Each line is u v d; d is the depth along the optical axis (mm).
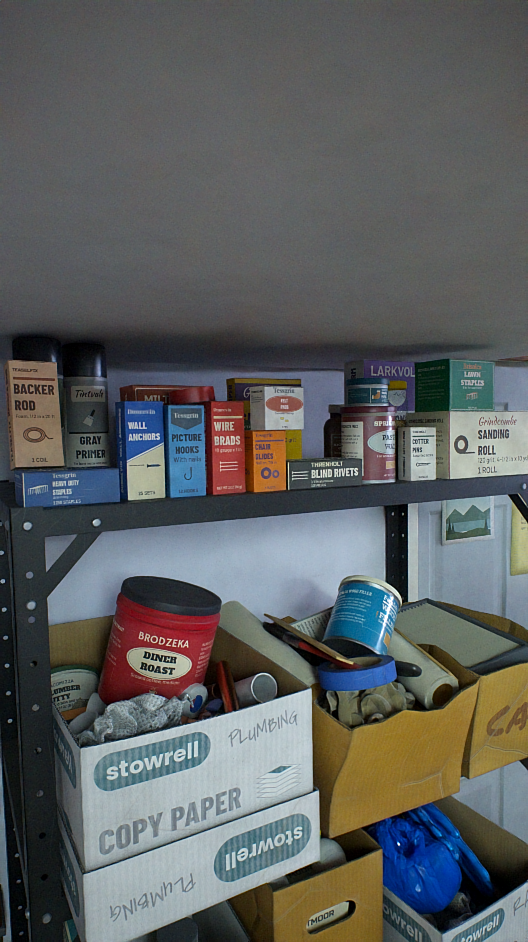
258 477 850
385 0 191
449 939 949
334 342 972
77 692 966
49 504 726
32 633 706
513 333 908
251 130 274
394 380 1120
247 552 1340
